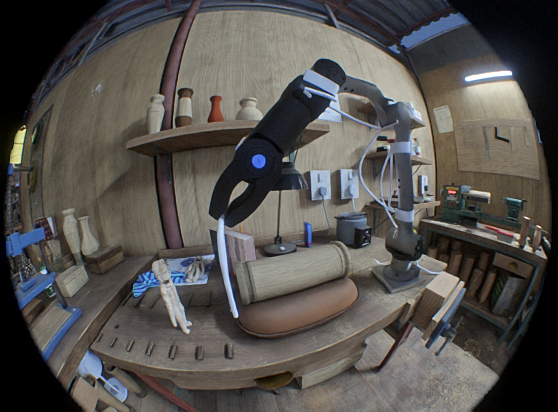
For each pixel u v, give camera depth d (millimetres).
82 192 461
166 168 604
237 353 224
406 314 277
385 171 932
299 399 482
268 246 710
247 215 219
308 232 711
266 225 785
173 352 194
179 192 652
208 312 335
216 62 557
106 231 555
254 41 568
